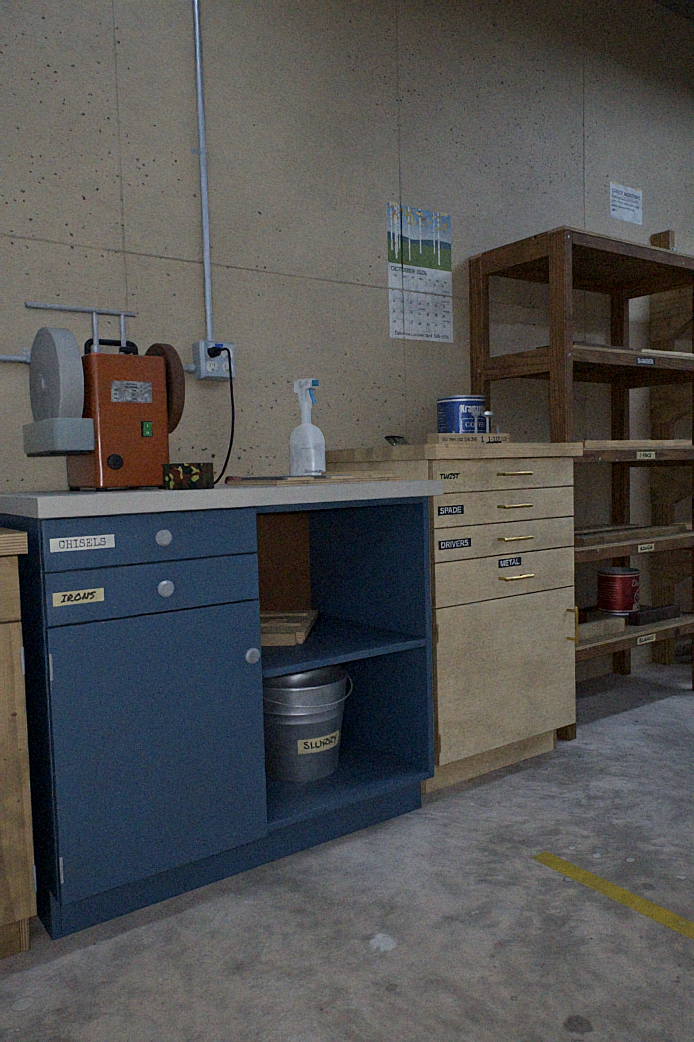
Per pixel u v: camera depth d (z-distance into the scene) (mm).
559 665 2349
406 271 2609
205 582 1605
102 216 2026
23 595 1554
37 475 1956
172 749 1577
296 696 1927
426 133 2639
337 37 2420
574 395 3129
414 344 2643
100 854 1500
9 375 1911
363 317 2516
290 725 1941
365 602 2189
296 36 2337
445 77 2678
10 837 1405
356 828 1948
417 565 1998
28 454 1763
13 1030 1288
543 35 2948
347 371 2488
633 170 3292
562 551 2338
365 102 2490
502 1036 1242
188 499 1550
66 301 1982
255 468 2310
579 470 3164
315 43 2376
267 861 1803
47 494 1560
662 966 1402
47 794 1493
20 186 1910
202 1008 1326
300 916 1587
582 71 3082
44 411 1708
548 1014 1288
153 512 1558
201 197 2169
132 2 2051
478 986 1361
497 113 2825
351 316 2489
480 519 2136
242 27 2235
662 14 3365
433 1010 1305
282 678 2168
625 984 1357
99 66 2008
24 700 1409
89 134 2000
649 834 1893
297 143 2352
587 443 2570
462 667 2118
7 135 1889
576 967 1405
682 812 2006
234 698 1654
